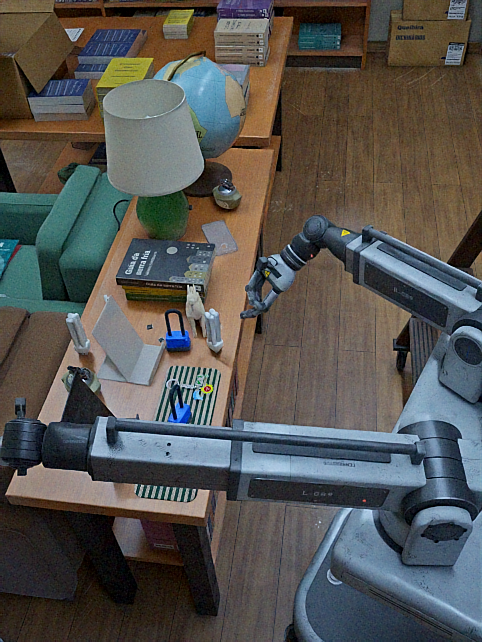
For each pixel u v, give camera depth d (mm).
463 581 931
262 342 2589
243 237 1805
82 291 1920
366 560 961
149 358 1508
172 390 1269
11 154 3730
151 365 1493
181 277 1572
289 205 3225
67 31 2985
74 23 3053
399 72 4181
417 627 1556
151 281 1575
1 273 2307
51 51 2443
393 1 4166
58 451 868
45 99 2319
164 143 1518
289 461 862
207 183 1957
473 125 3668
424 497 843
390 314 2657
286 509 2075
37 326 1660
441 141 3566
